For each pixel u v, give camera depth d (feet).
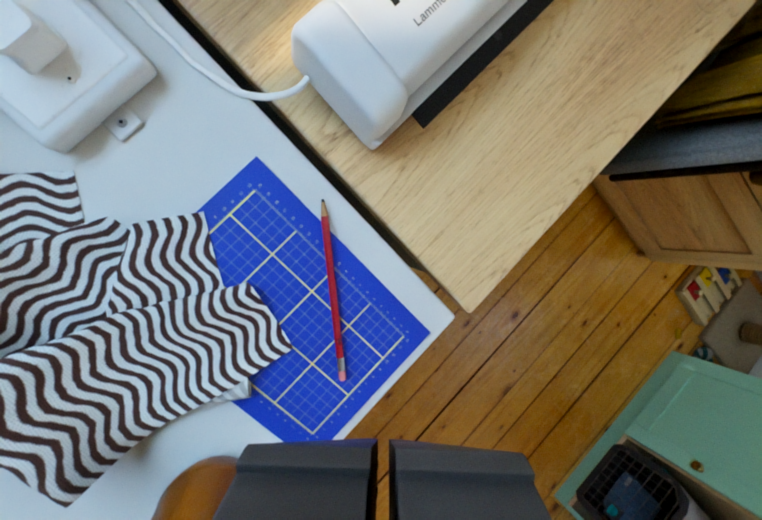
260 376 1.011
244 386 0.964
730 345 4.929
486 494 0.188
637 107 1.315
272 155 0.971
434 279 1.217
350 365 1.074
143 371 0.919
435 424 3.998
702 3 1.344
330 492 0.189
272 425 1.032
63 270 0.854
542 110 1.218
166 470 0.979
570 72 1.232
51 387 0.802
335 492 0.189
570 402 4.444
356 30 0.830
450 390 4.005
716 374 4.149
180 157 0.916
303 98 1.023
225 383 0.953
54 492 0.759
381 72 0.851
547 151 1.238
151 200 0.909
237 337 0.971
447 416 4.027
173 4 1.290
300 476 0.200
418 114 1.004
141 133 0.889
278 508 0.179
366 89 0.846
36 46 0.708
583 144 1.272
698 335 4.886
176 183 0.919
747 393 3.829
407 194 1.127
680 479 3.986
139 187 0.899
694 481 3.651
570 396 4.435
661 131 2.078
